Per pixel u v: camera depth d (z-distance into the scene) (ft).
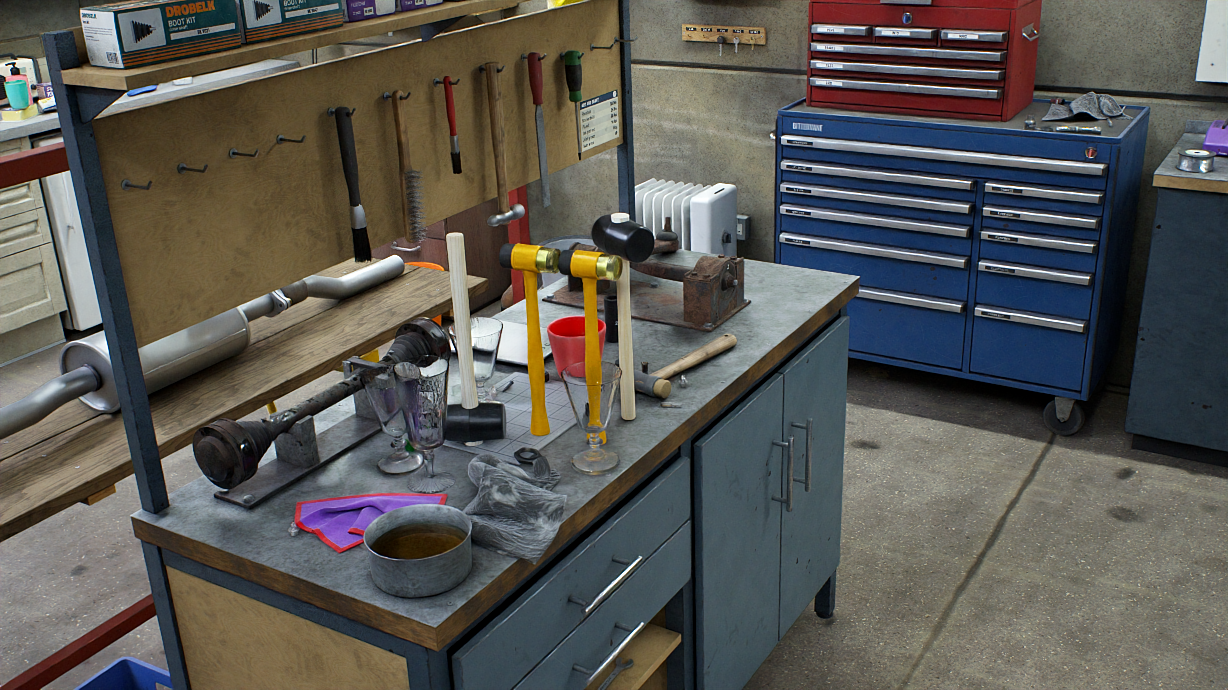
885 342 13.436
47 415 7.813
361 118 6.984
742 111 15.215
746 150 15.376
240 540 5.913
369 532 5.573
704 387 7.323
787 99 14.842
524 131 8.351
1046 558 10.802
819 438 8.929
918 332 13.187
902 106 12.858
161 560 6.217
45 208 15.963
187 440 7.989
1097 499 11.694
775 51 14.705
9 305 15.561
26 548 11.640
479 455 6.241
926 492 11.943
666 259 9.535
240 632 6.093
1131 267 13.407
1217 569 10.542
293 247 6.710
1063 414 12.784
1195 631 9.761
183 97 5.921
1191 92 12.485
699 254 9.616
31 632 10.375
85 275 16.405
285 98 6.471
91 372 8.122
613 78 9.200
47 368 15.716
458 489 6.292
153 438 6.084
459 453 6.661
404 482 6.384
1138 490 11.819
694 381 7.408
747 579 8.208
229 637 6.163
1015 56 12.200
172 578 6.251
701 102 15.471
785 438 8.347
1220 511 11.408
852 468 12.445
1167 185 11.216
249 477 6.155
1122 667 9.386
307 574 5.614
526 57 8.169
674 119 15.762
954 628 9.921
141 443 6.026
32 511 7.099
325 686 5.866
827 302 8.542
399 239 16.434
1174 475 12.058
